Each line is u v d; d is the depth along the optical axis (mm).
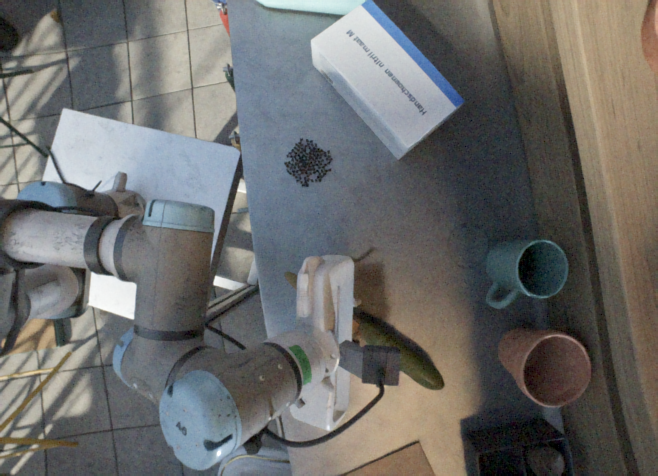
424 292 474
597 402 398
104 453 1298
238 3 489
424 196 479
